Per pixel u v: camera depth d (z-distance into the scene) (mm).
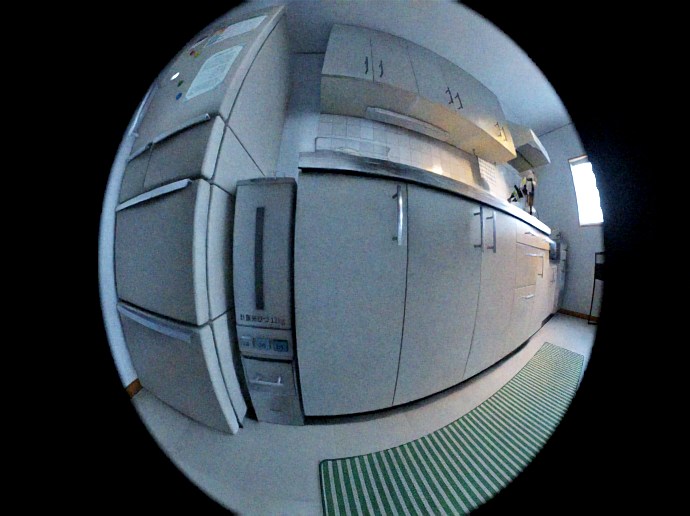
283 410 471
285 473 275
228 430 312
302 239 444
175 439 173
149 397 230
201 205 310
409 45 766
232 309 494
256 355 454
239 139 441
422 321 517
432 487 210
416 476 267
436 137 1106
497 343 618
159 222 264
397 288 496
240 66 278
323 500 203
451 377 562
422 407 584
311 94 992
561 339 589
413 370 522
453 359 556
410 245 498
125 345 212
